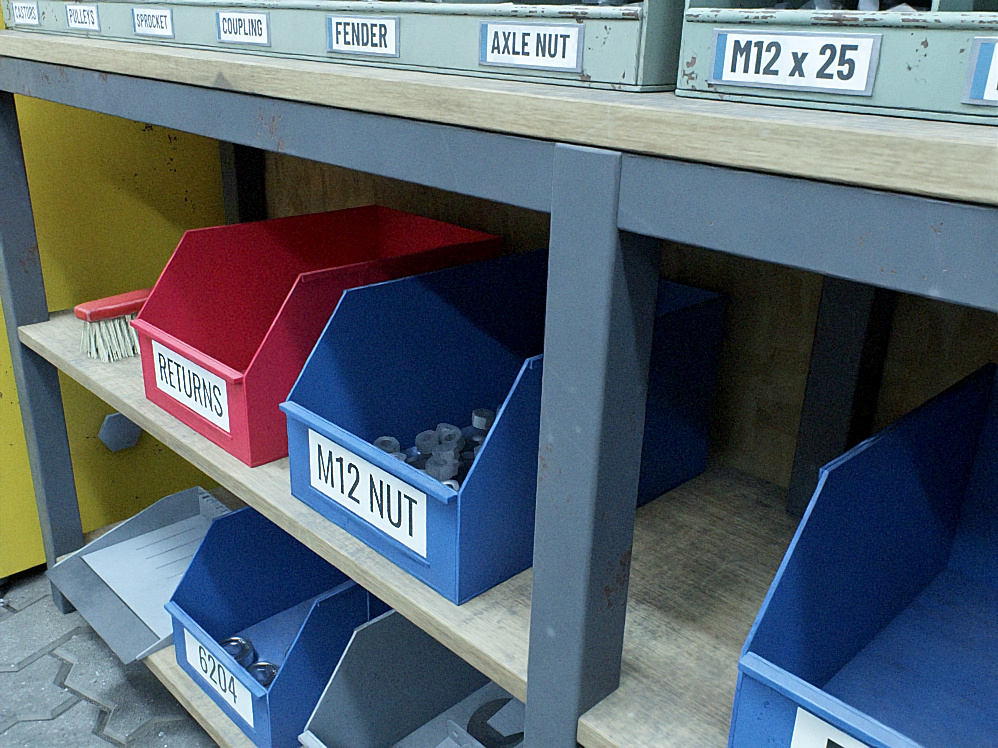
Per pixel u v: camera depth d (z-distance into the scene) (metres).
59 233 1.181
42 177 1.148
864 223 0.327
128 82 0.723
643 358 0.452
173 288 0.885
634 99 0.406
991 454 0.612
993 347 0.633
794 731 0.424
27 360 1.104
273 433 0.774
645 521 0.708
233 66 0.602
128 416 0.894
